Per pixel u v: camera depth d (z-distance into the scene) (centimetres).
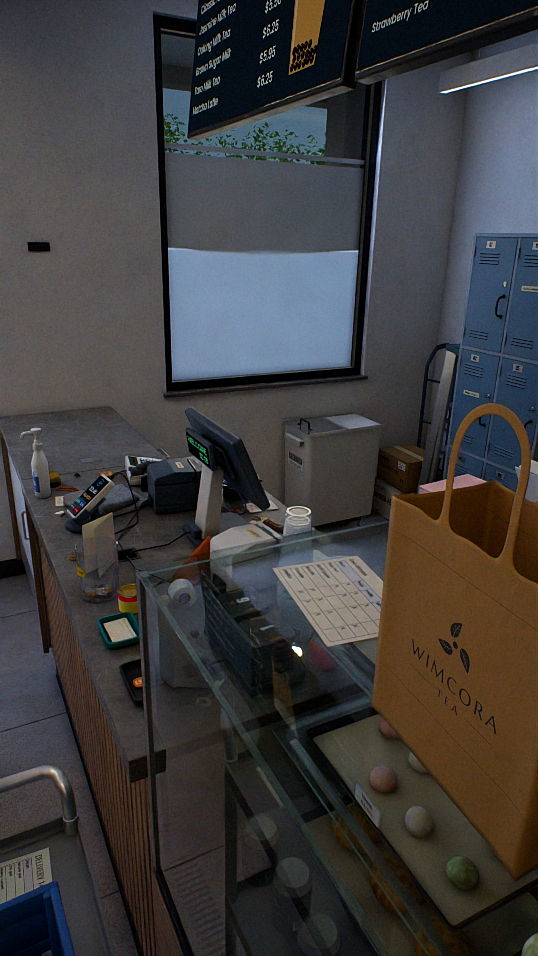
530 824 49.5
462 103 378.7
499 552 65.9
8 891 94.9
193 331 357.8
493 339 328.2
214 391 364.3
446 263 412.5
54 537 192.3
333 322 397.9
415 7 114.5
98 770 182.4
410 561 60.8
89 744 193.1
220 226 345.0
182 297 348.4
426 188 386.8
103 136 297.2
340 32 135.0
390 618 64.9
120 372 338.1
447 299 416.8
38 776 105.1
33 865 98.8
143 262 324.6
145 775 114.3
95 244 311.3
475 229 387.1
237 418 379.8
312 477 377.9
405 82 357.6
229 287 358.9
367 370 412.0
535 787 48.0
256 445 392.3
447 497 54.4
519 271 307.6
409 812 100.7
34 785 216.3
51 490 227.4
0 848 101.0
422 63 116.7
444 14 108.3
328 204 369.7
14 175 286.1
